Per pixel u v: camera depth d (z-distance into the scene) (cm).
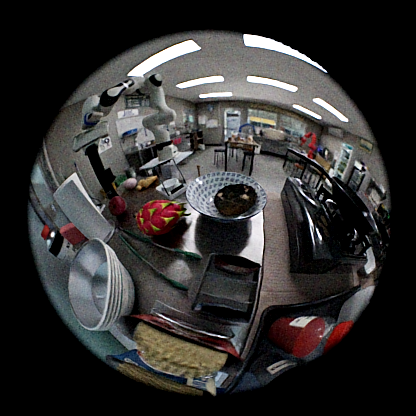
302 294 11.6
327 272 10.7
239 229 26.0
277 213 28.4
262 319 9.7
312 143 125.0
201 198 30.7
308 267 11.8
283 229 24.2
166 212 21.9
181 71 73.0
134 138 180.6
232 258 15.1
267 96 182.4
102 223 21.6
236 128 419.8
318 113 108.4
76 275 7.0
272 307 10.8
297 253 15.1
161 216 21.0
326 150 205.2
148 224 19.5
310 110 127.6
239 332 9.6
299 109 174.3
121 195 42.7
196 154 385.3
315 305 7.8
